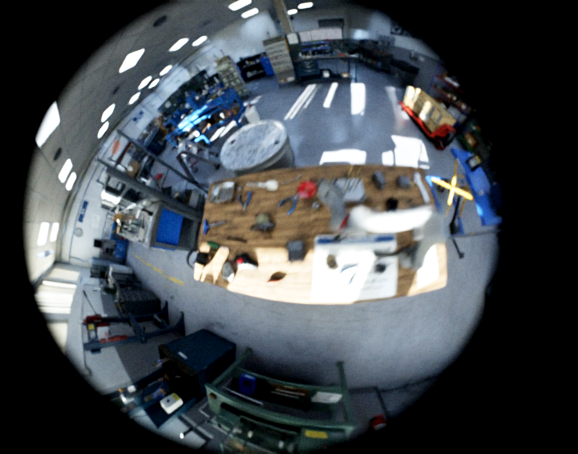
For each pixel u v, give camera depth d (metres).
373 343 0.719
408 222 0.170
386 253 0.327
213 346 1.101
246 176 0.865
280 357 1.043
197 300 1.692
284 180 0.748
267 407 0.465
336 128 1.698
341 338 0.908
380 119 1.412
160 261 2.323
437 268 0.265
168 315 1.836
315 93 2.220
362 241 0.501
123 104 1.993
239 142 1.063
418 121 0.924
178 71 3.089
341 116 1.736
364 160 1.390
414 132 1.068
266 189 0.774
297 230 0.638
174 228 1.577
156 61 1.299
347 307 1.023
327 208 0.612
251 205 0.778
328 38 1.036
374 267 0.443
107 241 2.990
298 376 0.853
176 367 0.641
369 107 1.562
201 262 0.687
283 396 0.532
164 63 1.811
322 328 1.037
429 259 0.307
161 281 2.152
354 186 0.544
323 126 1.802
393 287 0.370
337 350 0.861
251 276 0.650
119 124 2.724
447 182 0.601
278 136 0.912
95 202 2.476
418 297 0.660
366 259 0.470
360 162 1.407
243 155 0.978
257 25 1.455
